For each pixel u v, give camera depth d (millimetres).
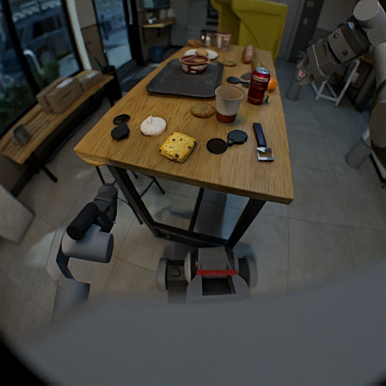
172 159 410
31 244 939
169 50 3856
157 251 1097
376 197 1497
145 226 1203
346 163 1791
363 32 265
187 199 1381
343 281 54
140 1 2253
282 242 1197
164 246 1125
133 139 452
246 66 869
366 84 2469
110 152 416
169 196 1384
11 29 773
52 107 1254
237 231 725
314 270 1057
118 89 2191
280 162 438
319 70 386
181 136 445
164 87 643
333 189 1539
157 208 1306
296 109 2438
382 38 250
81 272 916
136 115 522
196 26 3446
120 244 1093
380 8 197
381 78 238
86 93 1544
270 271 1058
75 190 1316
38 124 1199
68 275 257
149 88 612
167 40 3714
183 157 404
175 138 439
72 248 265
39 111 1308
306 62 458
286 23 3446
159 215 1271
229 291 424
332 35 327
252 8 1465
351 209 1398
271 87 670
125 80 2674
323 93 2985
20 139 981
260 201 498
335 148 1945
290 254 1138
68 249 262
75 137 1735
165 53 3686
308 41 3524
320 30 3248
